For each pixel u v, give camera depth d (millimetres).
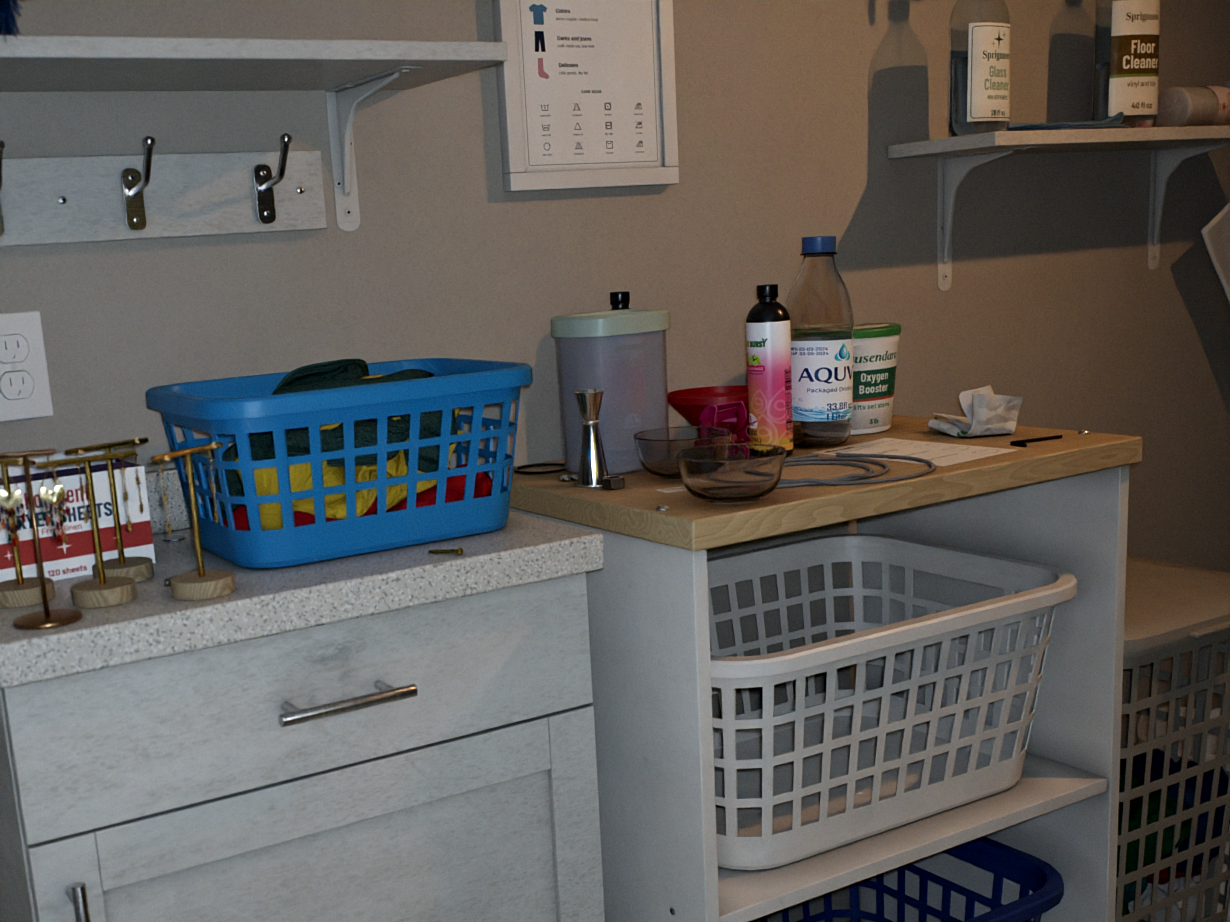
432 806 1423
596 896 1536
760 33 1931
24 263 1501
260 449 1482
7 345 1499
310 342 1676
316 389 1473
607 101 1810
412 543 1431
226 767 1296
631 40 1813
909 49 2069
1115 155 2326
